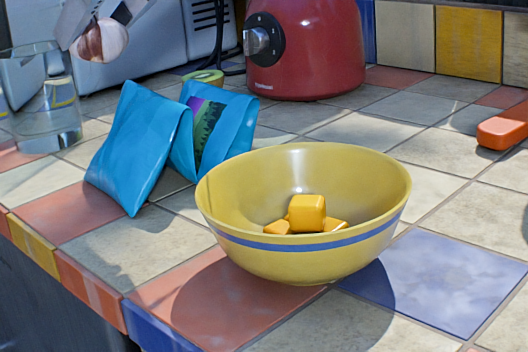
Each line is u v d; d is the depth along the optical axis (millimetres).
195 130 624
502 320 356
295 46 764
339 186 483
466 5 803
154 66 984
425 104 751
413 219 488
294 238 355
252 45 769
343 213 475
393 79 866
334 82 782
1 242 702
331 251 365
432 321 365
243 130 607
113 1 904
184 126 551
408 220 487
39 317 687
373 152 462
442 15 831
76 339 606
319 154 488
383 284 408
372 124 701
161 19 973
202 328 382
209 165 589
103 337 540
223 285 426
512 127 593
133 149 547
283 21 759
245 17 815
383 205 447
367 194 466
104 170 566
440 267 419
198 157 609
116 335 534
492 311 366
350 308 388
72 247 494
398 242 457
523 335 340
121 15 554
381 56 933
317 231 423
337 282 418
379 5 904
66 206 569
